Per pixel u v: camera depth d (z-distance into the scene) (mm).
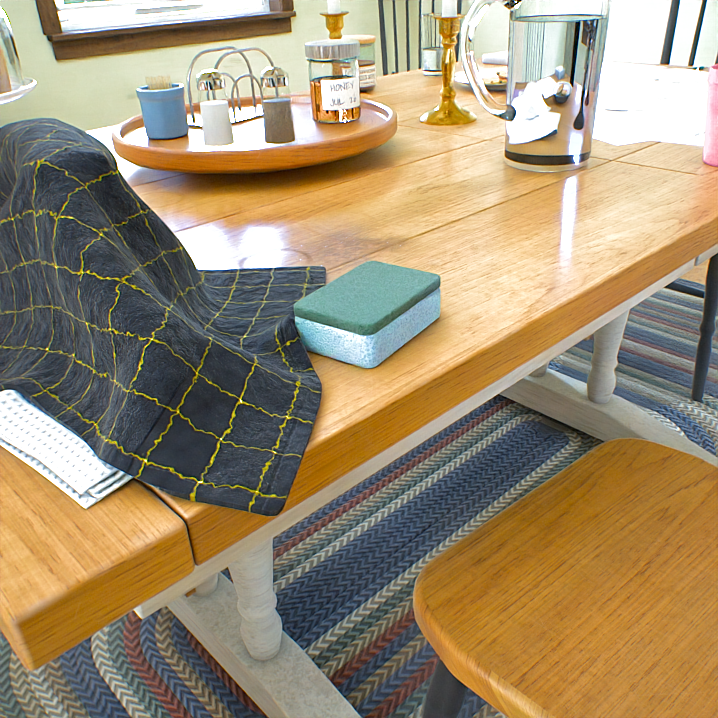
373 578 1294
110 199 447
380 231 682
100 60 2664
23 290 475
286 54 3211
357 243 654
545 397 1670
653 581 677
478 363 473
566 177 819
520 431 1675
